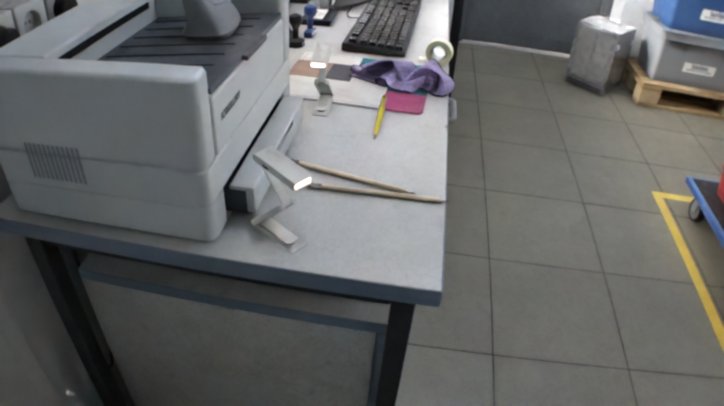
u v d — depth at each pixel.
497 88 2.805
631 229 1.855
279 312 0.745
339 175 0.736
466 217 1.887
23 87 0.530
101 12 0.680
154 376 0.929
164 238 0.623
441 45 1.049
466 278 1.639
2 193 0.717
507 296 1.579
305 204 0.686
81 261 0.952
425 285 0.576
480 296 1.578
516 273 1.660
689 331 1.456
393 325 0.651
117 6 0.701
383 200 0.698
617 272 1.668
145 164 0.564
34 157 0.588
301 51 1.117
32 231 0.641
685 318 1.499
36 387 0.834
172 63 0.612
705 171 2.217
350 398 0.847
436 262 0.606
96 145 0.560
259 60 0.685
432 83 0.961
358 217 0.668
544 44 3.287
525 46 3.322
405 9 1.345
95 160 0.576
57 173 0.597
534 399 1.283
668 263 1.705
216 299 0.755
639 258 1.725
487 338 1.447
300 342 0.778
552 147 2.317
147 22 0.768
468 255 1.725
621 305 1.547
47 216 0.648
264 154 0.575
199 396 0.939
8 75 0.524
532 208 1.942
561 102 2.711
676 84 2.687
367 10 1.283
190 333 0.820
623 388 1.301
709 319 1.493
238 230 0.640
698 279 1.639
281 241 0.622
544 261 1.708
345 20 1.301
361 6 1.408
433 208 0.687
